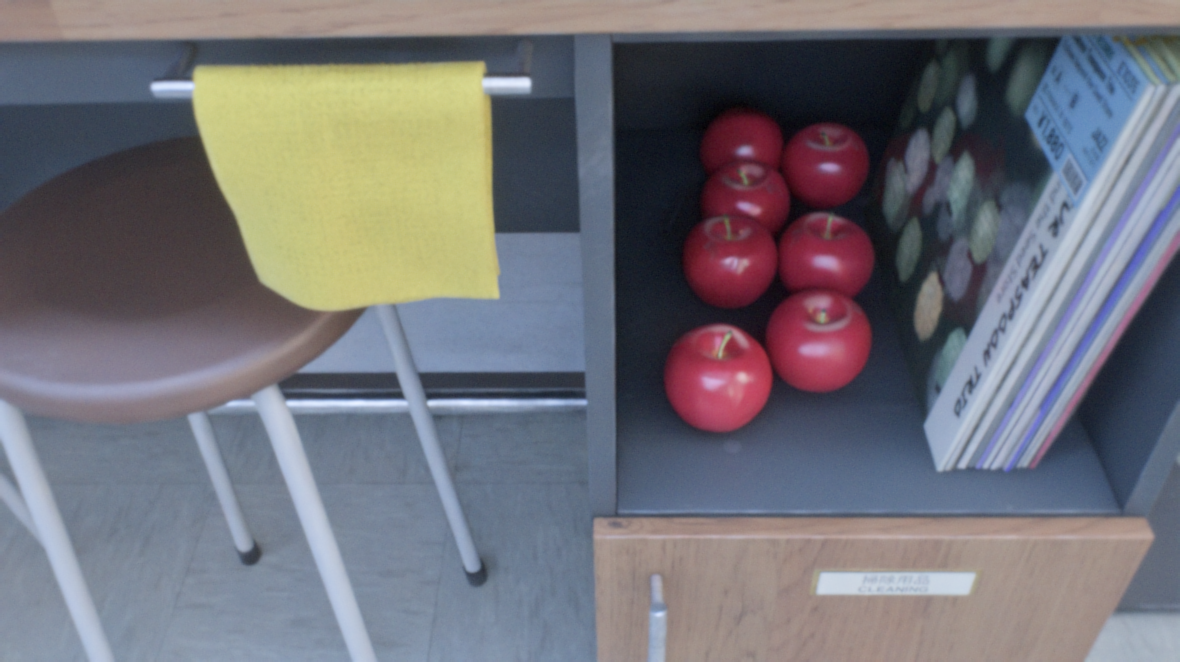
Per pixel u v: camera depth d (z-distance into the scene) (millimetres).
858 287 872
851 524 744
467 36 530
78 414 659
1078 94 631
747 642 828
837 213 1006
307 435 1422
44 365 666
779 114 1112
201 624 1211
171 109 1049
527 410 1157
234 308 697
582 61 516
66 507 1341
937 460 773
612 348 645
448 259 563
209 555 1282
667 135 1115
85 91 554
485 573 1236
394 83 497
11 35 479
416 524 1309
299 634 1198
